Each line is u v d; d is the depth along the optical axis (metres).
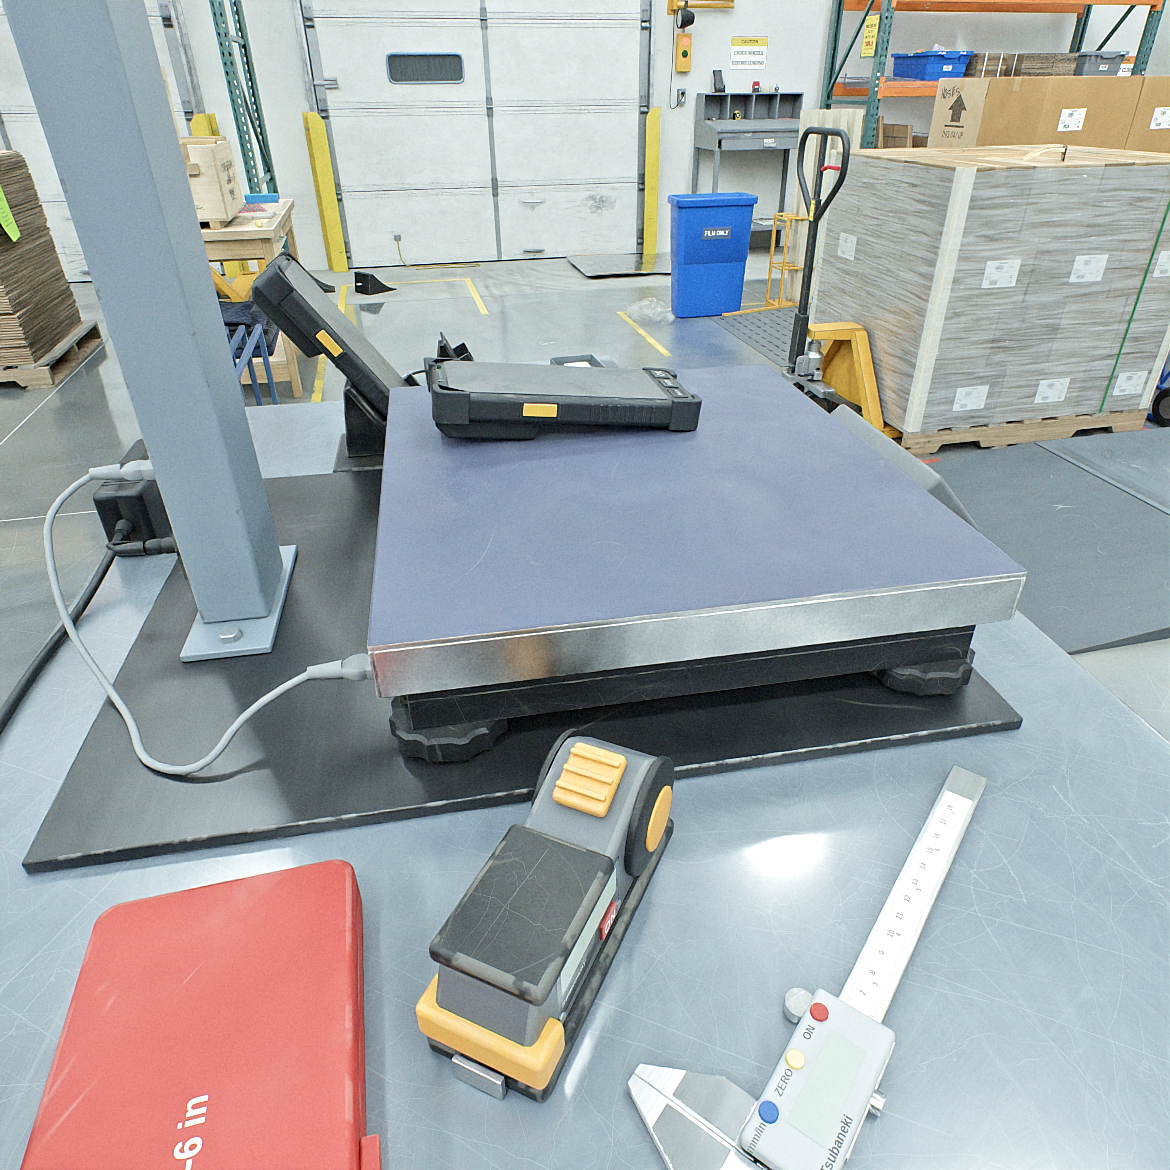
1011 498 3.014
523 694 0.389
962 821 0.364
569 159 7.170
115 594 0.544
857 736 0.408
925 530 0.431
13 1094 0.273
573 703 0.398
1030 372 3.408
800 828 0.368
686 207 5.190
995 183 2.944
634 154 7.273
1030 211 3.035
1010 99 4.515
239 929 0.297
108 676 0.468
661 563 0.403
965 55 6.651
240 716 0.394
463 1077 0.273
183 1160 0.233
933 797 0.384
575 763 0.315
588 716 0.423
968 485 3.131
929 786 0.390
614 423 0.541
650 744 0.405
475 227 7.274
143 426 0.422
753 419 0.576
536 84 6.816
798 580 0.389
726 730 0.413
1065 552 2.681
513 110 6.872
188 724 0.420
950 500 0.522
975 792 0.379
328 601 0.519
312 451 0.756
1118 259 3.227
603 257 7.341
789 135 7.003
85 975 0.282
